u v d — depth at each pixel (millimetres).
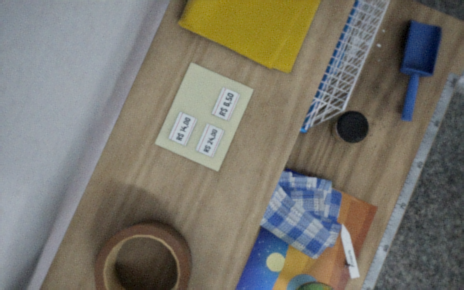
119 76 589
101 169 544
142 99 549
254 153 546
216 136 544
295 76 551
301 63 552
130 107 549
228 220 541
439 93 1064
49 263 640
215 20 549
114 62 548
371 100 1062
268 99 549
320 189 1033
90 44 457
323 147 1056
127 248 539
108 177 544
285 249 1041
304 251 1026
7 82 339
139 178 544
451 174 1952
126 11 515
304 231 1015
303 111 549
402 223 1940
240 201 543
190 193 543
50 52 384
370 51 1069
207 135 544
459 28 1072
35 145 432
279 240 1043
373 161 1054
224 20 549
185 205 542
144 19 590
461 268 1929
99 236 540
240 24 549
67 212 620
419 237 1936
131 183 544
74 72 448
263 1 552
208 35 547
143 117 548
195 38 553
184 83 549
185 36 554
